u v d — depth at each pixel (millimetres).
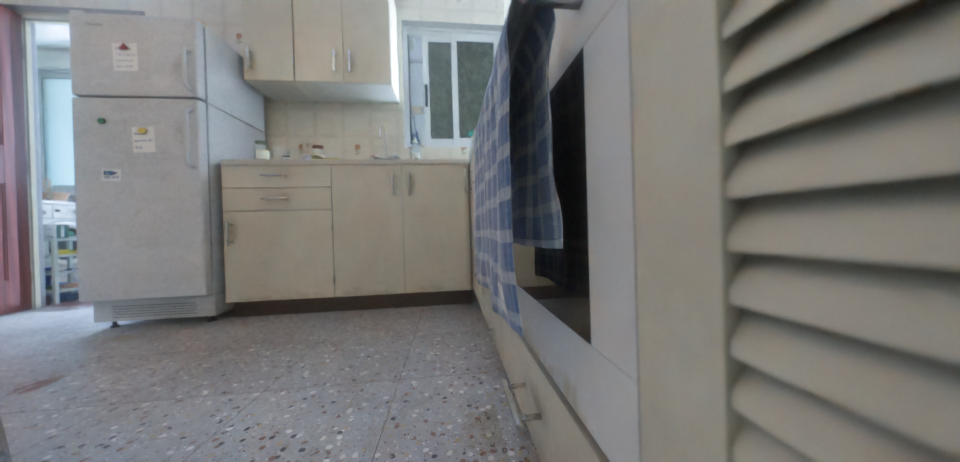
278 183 1712
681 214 174
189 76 1570
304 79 1929
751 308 138
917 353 95
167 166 1559
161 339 1405
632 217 224
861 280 106
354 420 759
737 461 147
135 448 681
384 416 772
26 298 2047
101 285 1525
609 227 257
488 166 460
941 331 85
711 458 158
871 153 98
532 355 520
